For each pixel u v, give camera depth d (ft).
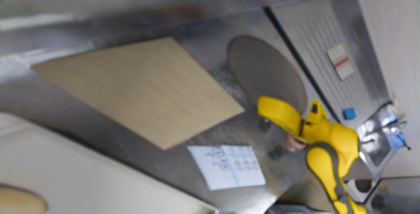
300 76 2.466
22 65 1.067
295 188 5.133
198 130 1.711
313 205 5.751
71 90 1.190
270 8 2.043
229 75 1.850
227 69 1.829
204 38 1.662
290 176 2.575
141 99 1.422
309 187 5.518
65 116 1.195
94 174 1.300
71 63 1.177
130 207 1.453
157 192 1.558
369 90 3.710
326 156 1.126
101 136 1.313
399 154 5.506
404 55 3.086
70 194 1.238
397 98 3.874
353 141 1.343
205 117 1.736
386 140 4.709
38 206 1.120
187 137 1.659
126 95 1.363
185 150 1.675
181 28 1.541
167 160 1.593
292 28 2.282
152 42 1.424
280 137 2.373
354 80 3.315
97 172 1.309
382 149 5.070
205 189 1.835
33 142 1.114
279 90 2.271
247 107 2.020
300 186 5.255
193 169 1.739
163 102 1.515
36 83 1.106
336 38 2.849
